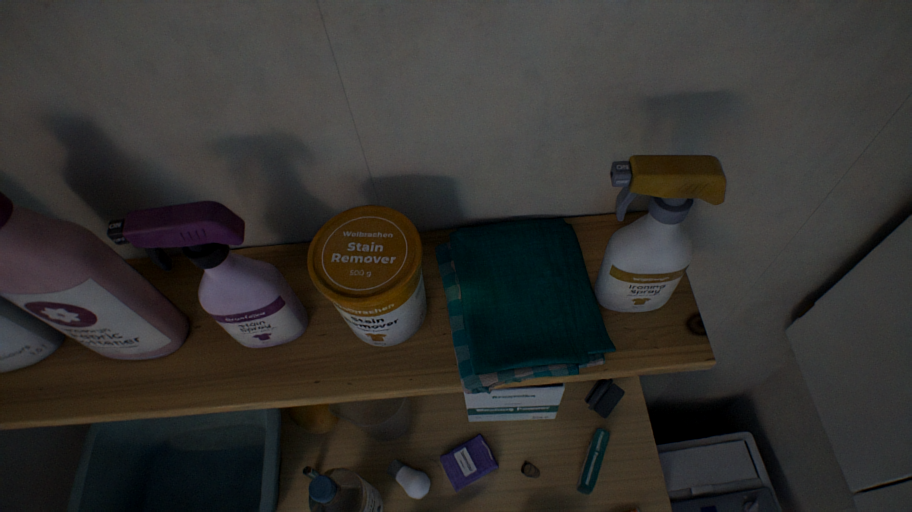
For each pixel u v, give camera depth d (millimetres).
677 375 1266
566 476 889
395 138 545
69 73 452
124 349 577
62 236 456
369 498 771
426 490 864
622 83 505
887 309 730
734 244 771
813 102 543
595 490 875
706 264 816
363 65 468
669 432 1679
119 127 506
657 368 572
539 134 555
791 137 585
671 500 1229
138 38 429
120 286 508
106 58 442
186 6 410
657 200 465
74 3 400
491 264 628
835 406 857
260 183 588
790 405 1244
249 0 409
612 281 556
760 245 779
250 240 677
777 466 1322
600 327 590
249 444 944
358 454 928
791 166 628
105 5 404
